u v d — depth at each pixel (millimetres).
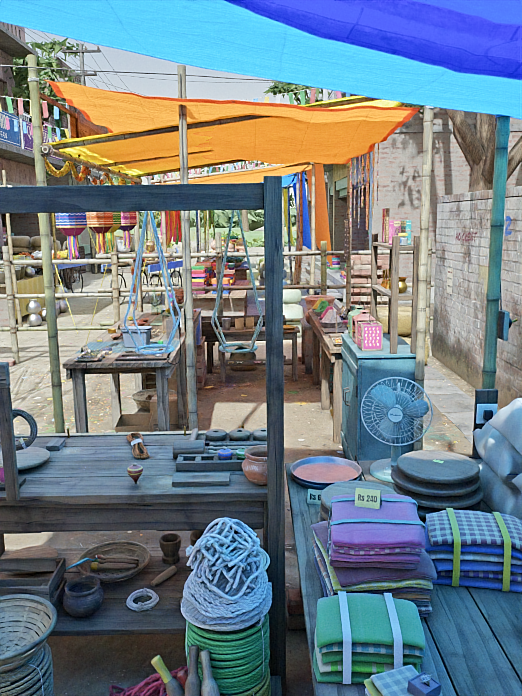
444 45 1112
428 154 3763
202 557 1721
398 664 1423
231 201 2006
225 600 1673
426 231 3845
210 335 7369
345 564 1653
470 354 6728
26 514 2263
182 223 3981
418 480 2216
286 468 2705
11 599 2207
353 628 1463
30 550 2854
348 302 7063
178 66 3819
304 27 1179
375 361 4063
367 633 1446
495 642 1581
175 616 2430
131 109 4204
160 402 4328
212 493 2231
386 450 4172
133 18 1857
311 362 7317
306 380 7056
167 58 2564
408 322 7487
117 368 4354
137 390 6536
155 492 2241
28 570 2580
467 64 1145
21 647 2111
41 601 2179
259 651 1744
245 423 5601
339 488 2185
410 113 3902
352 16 1104
